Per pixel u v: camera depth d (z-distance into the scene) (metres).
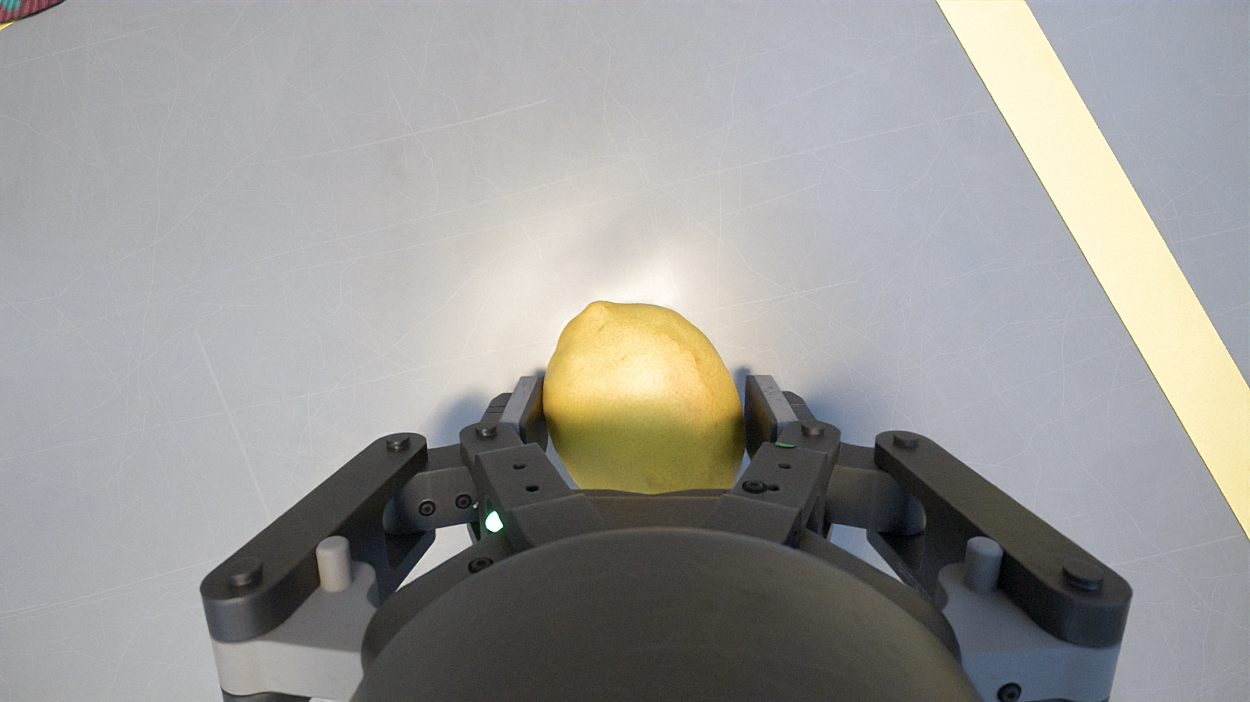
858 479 0.143
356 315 0.218
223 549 0.219
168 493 0.218
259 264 0.217
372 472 0.133
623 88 0.217
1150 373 0.220
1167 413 0.220
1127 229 0.219
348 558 0.110
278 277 0.217
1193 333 0.219
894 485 0.140
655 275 0.218
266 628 0.099
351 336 0.218
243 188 0.217
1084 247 0.219
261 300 0.217
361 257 0.218
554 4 0.217
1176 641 0.221
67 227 0.217
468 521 0.150
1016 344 0.219
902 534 0.143
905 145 0.218
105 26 0.216
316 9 0.216
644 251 0.218
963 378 0.219
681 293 0.218
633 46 0.217
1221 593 0.221
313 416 0.218
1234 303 0.220
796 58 0.218
